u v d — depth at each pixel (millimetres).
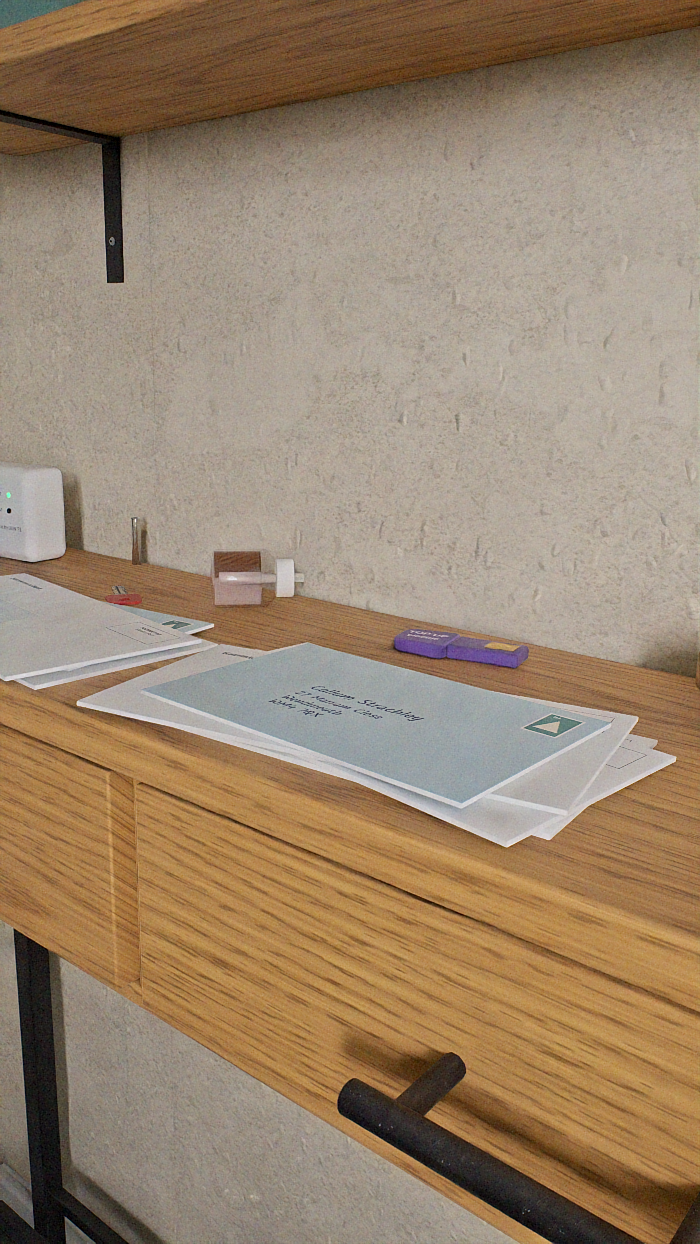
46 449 865
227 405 718
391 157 596
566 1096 315
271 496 707
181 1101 914
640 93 499
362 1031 368
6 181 833
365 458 649
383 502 646
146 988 451
